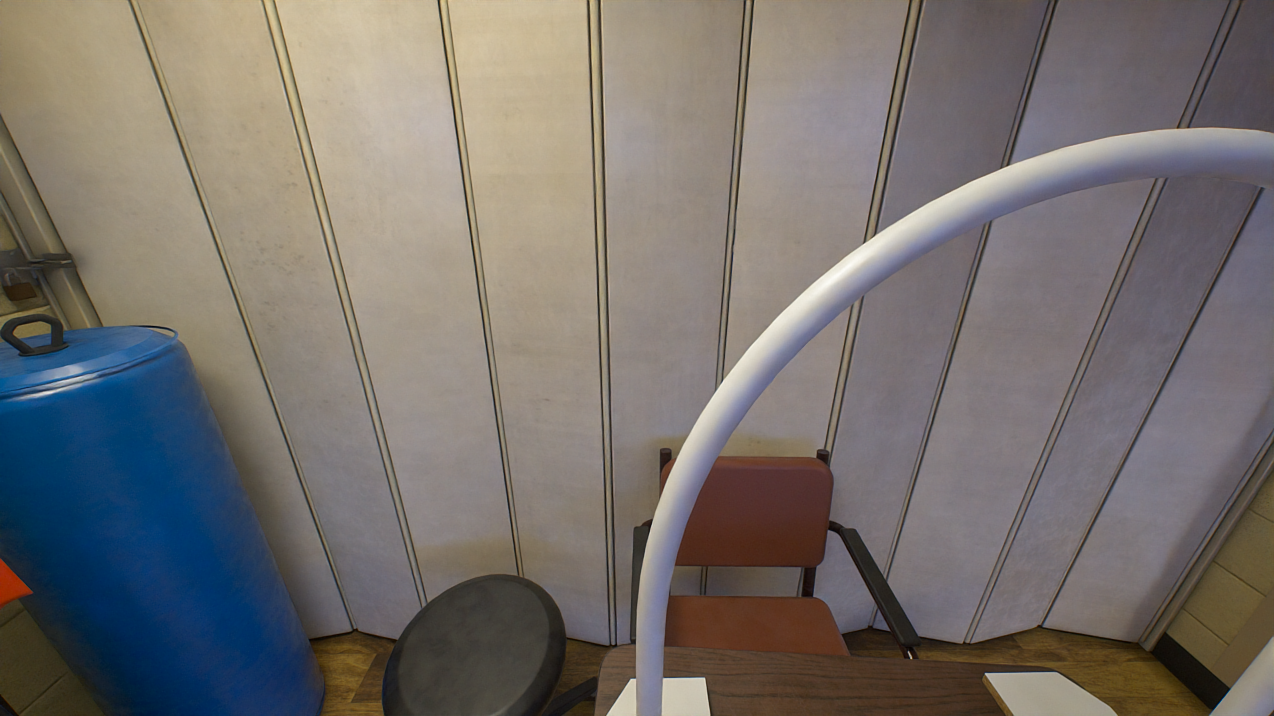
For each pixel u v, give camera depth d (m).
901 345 1.135
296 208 0.978
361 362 1.108
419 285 1.069
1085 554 1.453
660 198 0.991
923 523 1.387
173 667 0.985
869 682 0.707
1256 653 1.271
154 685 0.977
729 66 0.921
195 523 0.963
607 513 1.300
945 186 0.992
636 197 0.979
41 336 0.924
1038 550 1.402
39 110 0.906
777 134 0.961
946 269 1.077
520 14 0.862
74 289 1.025
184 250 1.046
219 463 1.023
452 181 1.002
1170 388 1.221
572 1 0.837
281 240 1.017
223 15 0.852
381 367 1.122
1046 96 0.945
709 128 0.958
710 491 1.098
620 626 1.487
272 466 1.285
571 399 1.173
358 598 1.492
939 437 1.273
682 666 0.729
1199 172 0.260
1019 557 1.394
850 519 1.344
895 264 0.273
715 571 1.465
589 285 1.043
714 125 0.958
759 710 0.670
